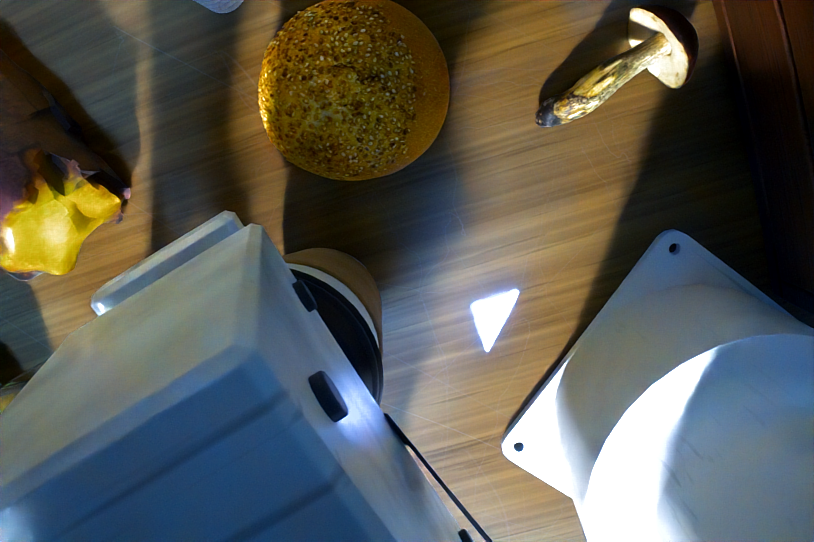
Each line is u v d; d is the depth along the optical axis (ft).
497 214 0.835
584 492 0.670
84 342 0.299
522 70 0.787
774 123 0.695
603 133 0.801
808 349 0.606
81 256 0.881
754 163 0.779
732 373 0.617
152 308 0.280
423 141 0.753
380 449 0.293
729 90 0.777
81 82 0.817
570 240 0.839
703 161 0.803
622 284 0.843
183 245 0.383
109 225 0.867
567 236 0.838
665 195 0.817
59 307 0.903
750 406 0.603
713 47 0.765
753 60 0.695
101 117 0.829
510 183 0.824
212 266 0.297
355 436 0.242
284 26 0.730
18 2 0.792
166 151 0.836
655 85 0.782
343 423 0.233
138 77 0.813
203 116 0.822
